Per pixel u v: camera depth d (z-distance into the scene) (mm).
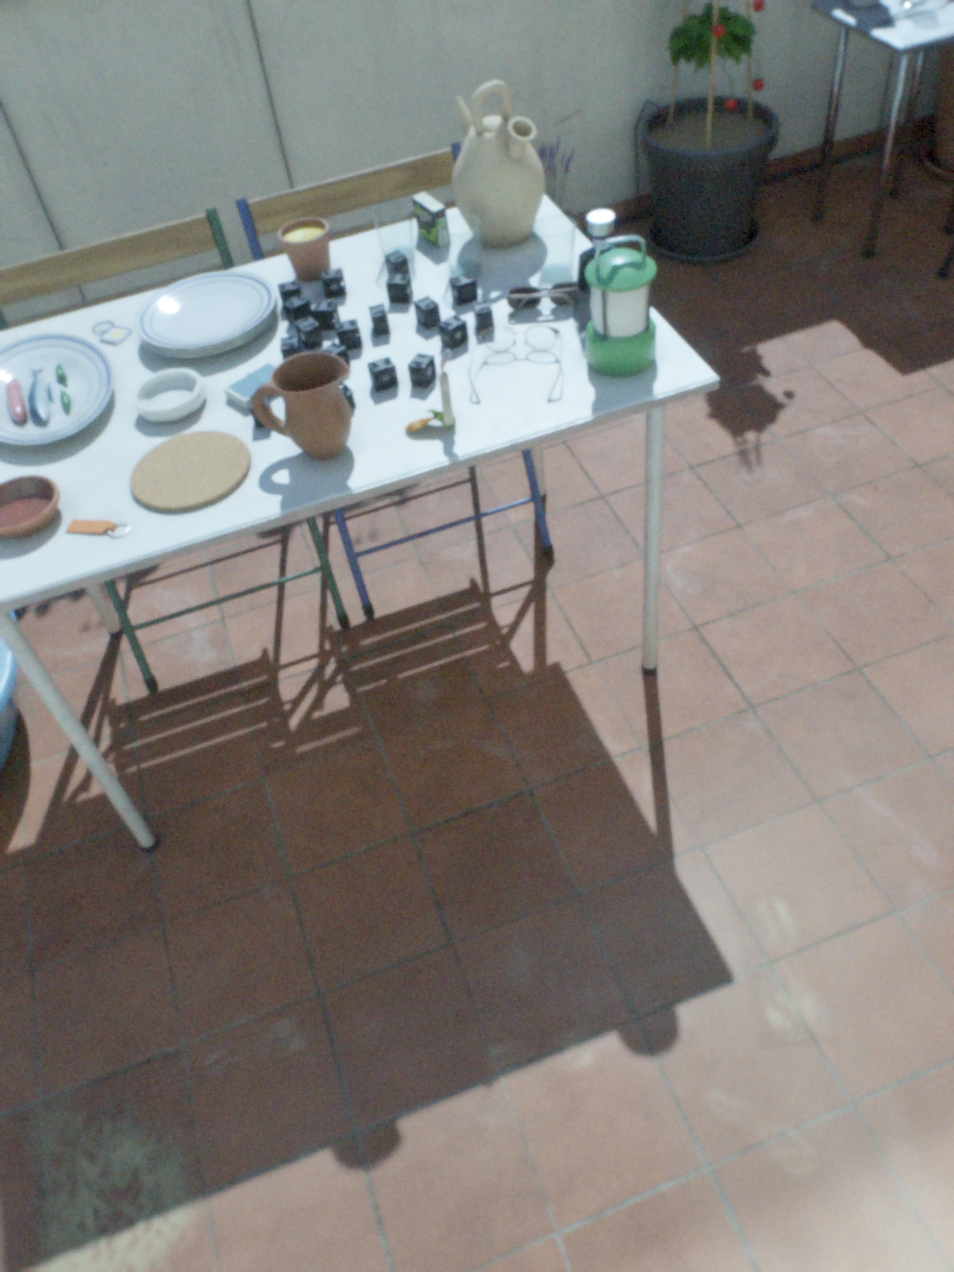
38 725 2246
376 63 2856
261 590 2254
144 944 1869
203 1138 1633
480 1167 1561
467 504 2578
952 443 2533
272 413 1535
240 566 2517
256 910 1890
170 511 1503
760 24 3146
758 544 2374
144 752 2164
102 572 1444
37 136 2700
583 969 1749
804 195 3433
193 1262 1517
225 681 2272
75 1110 1684
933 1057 1595
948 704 2025
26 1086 1719
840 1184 1494
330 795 2041
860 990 1675
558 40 2978
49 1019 1793
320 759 2102
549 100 3088
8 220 2814
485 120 1798
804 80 3321
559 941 1787
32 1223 1577
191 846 1997
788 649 2160
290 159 2953
